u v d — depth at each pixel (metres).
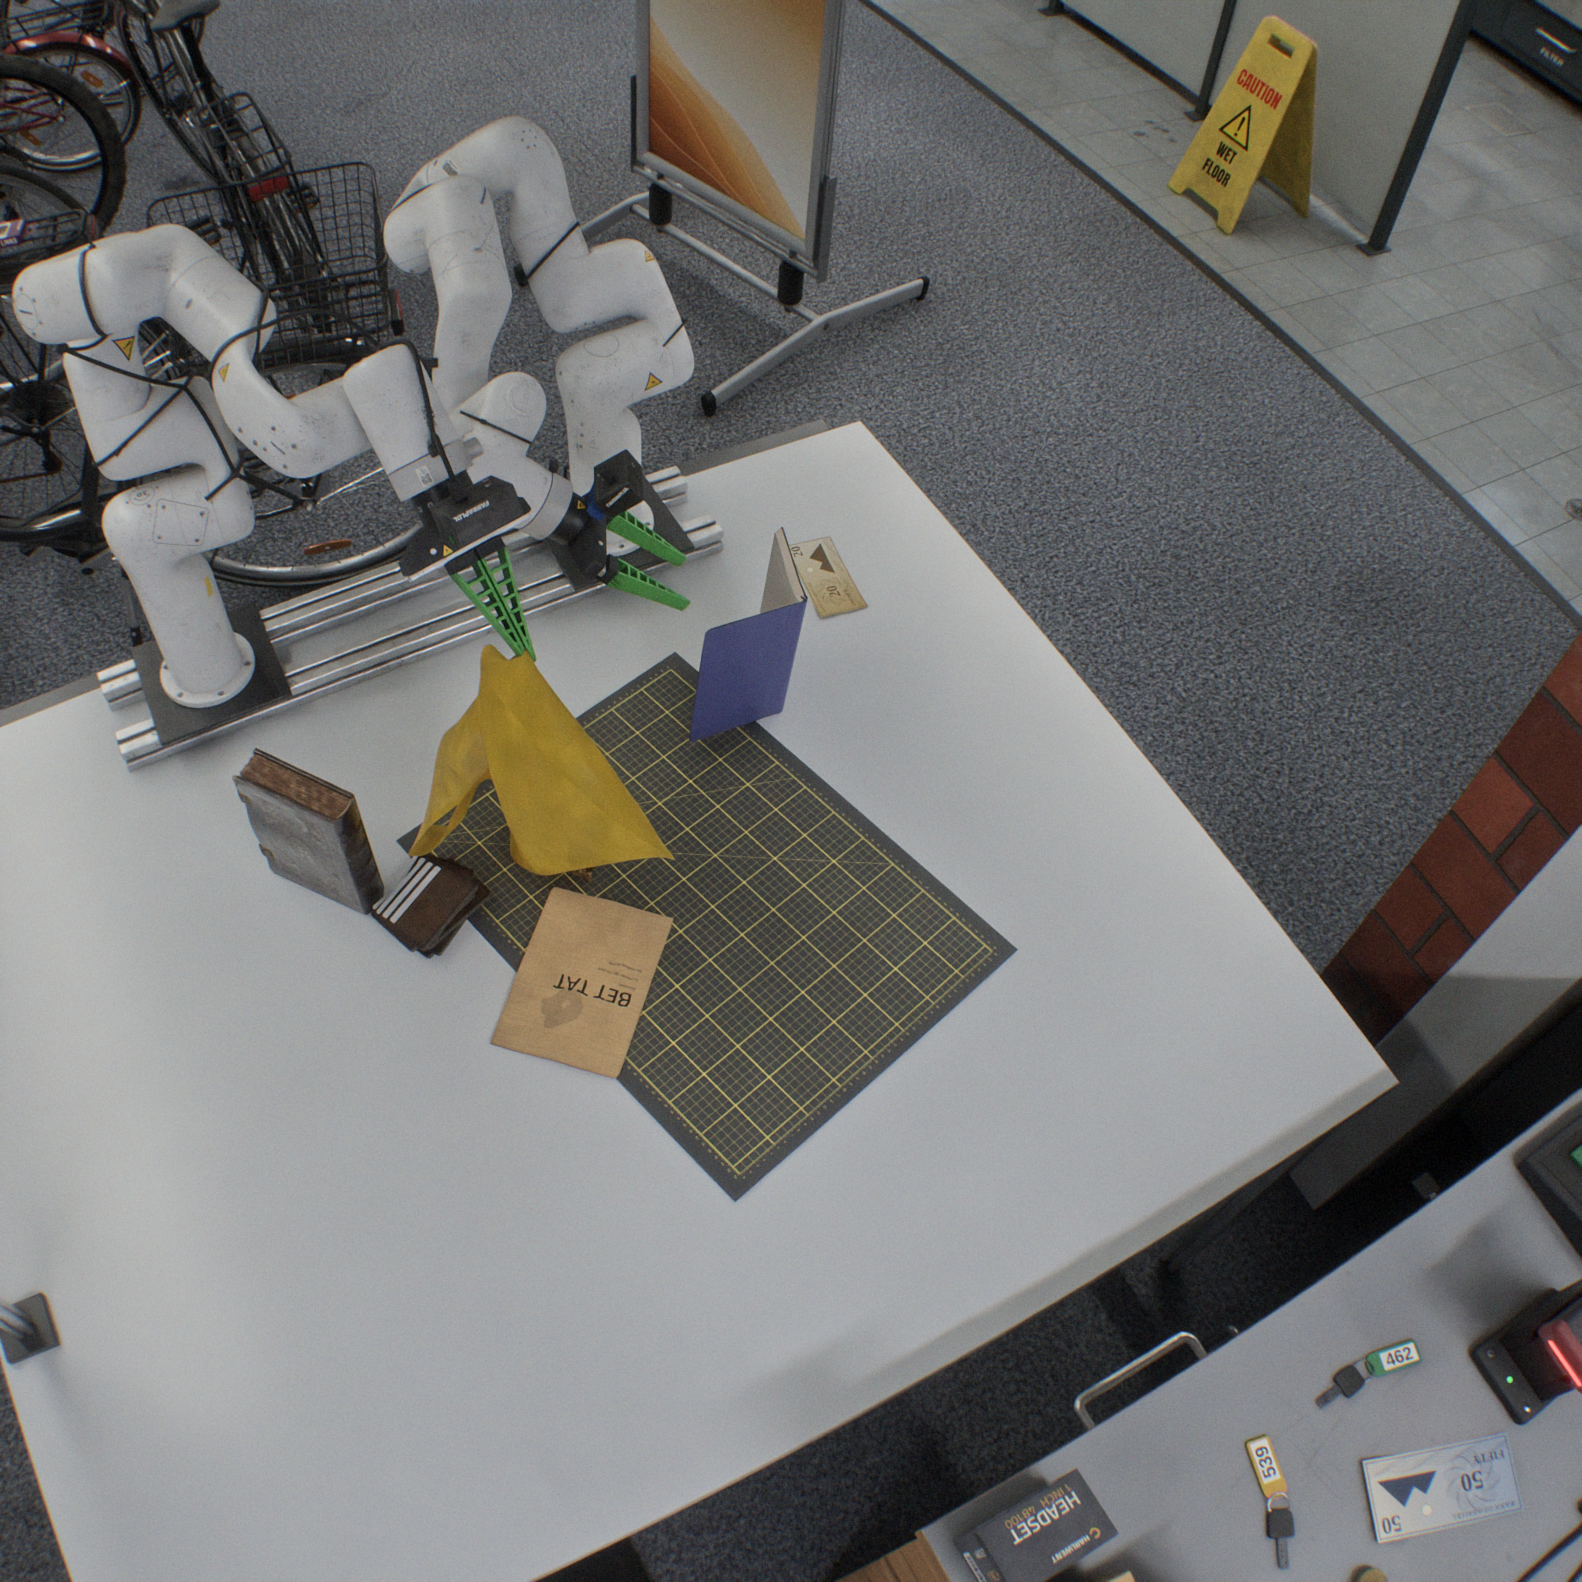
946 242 3.790
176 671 1.689
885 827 1.718
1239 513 3.211
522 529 1.545
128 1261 1.364
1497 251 4.040
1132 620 2.992
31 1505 1.871
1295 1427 1.079
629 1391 1.325
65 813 1.674
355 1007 1.548
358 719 1.776
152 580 1.539
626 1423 1.306
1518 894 1.591
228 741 1.748
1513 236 4.110
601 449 1.749
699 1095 1.507
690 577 1.939
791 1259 1.410
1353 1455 1.064
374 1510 1.241
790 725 1.800
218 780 1.713
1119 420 3.378
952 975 1.603
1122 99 4.392
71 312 1.239
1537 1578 0.997
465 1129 1.474
